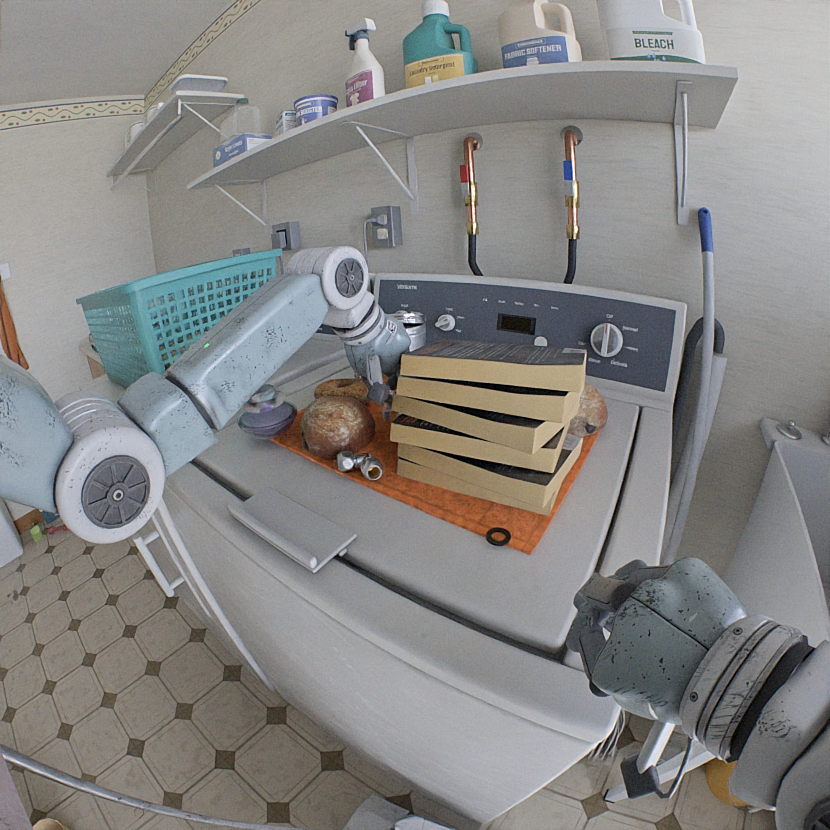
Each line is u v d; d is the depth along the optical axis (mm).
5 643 857
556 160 689
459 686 237
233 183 1152
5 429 136
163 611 1215
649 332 586
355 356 471
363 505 412
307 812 615
